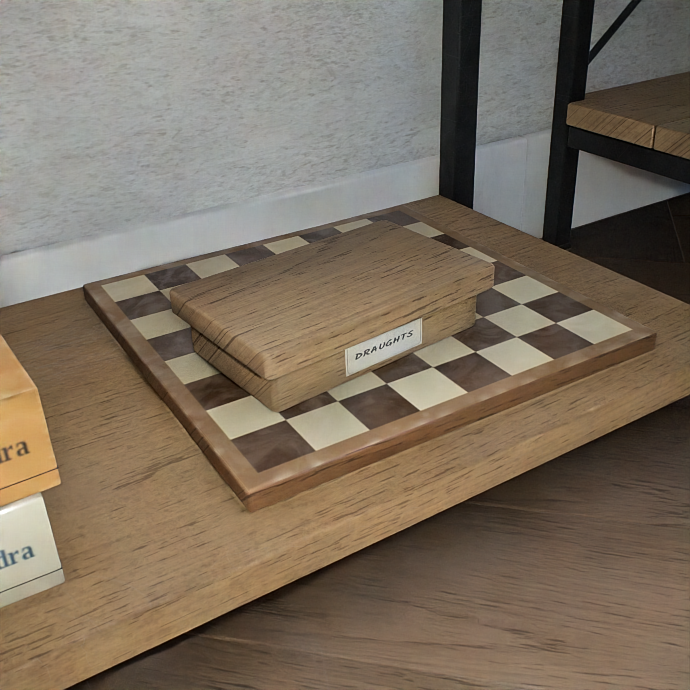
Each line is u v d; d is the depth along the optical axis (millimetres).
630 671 439
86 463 460
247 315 481
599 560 509
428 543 526
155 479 446
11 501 354
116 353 565
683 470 581
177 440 476
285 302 494
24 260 641
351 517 415
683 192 1048
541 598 484
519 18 820
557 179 874
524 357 516
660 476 576
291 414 470
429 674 441
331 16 712
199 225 708
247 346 453
